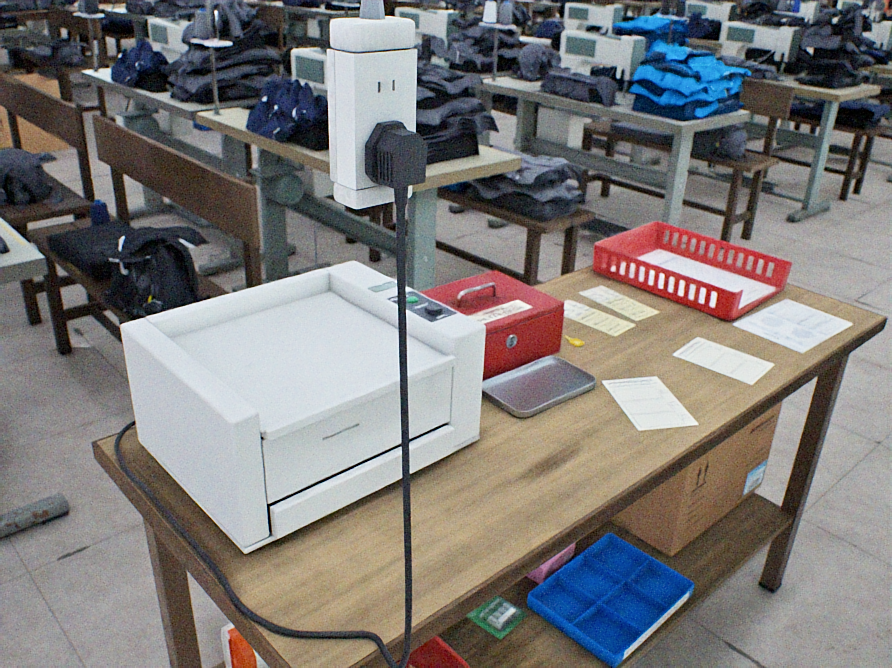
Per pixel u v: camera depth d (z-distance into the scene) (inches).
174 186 92.82
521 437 46.58
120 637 68.38
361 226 114.29
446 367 41.06
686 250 73.82
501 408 49.34
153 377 39.25
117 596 72.61
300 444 36.51
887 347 124.99
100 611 70.88
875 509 88.21
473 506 40.80
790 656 69.27
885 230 178.48
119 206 110.64
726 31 186.60
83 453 92.02
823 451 98.24
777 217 183.37
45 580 73.88
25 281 117.40
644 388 52.11
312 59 110.08
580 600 61.70
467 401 43.78
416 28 178.84
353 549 37.61
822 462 96.11
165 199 177.73
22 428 95.96
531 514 40.40
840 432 102.27
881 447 99.44
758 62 189.25
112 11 263.89
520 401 50.01
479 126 101.67
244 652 50.16
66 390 104.20
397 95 22.07
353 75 20.92
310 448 37.03
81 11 147.79
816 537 83.69
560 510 40.76
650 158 220.80
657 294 65.93
